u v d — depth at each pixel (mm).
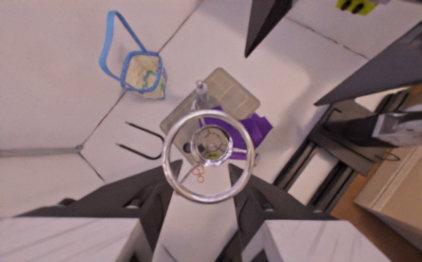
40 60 284
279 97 432
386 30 342
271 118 425
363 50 408
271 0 84
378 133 266
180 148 444
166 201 61
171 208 421
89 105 428
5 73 256
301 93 425
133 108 493
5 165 315
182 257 395
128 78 399
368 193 922
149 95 419
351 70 417
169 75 495
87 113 441
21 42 250
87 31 313
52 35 275
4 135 309
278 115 424
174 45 513
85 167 457
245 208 58
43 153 391
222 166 421
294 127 412
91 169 468
